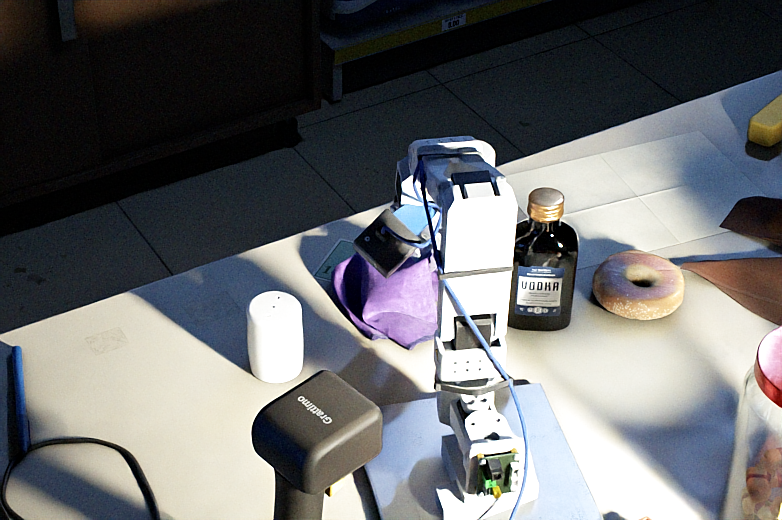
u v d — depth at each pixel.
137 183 3.314
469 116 3.456
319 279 1.564
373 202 3.229
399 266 1.389
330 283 1.559
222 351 1.488
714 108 1.767
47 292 3.049
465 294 1.254
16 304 3.025
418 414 1.398
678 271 1.507
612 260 1.525
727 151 1.703
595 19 3.750
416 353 1.475
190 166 3.353
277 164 3.346
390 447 1.368
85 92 3.039
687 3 3.790
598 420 1.398
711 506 1.315
